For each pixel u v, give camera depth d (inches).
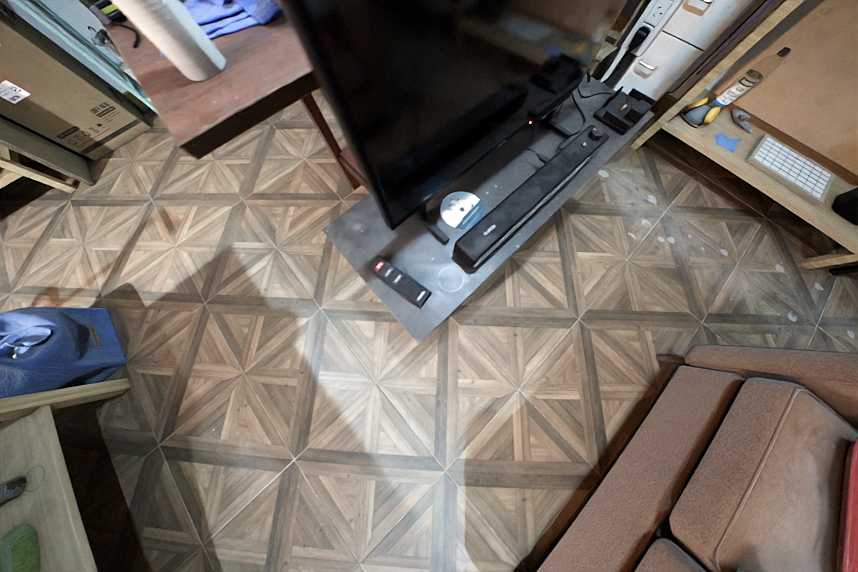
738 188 42.43
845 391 15.43
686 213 40.70
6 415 22.05
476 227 15.64
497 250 17.60
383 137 8.71
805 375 17.36
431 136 10.73
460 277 16.95
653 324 34.35
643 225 39.98
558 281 36.86
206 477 28.85
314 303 36.35
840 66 30.65
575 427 30.17
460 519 27.19
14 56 33.02
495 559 25.83
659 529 17.78
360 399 31.81
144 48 11.94
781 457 15.22
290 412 31.34
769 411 17.01
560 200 19.01
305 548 26.41
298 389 32.30
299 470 29.09
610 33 45.91
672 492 18.69
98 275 38.65
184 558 26.06
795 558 12.99
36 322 27.53
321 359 33.60
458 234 18.10
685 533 15.58
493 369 32.80
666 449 21.41
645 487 20.29
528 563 25.63
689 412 22.36
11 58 32.95
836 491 14.08
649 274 36.98
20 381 25.06
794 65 33.58
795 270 36.76
